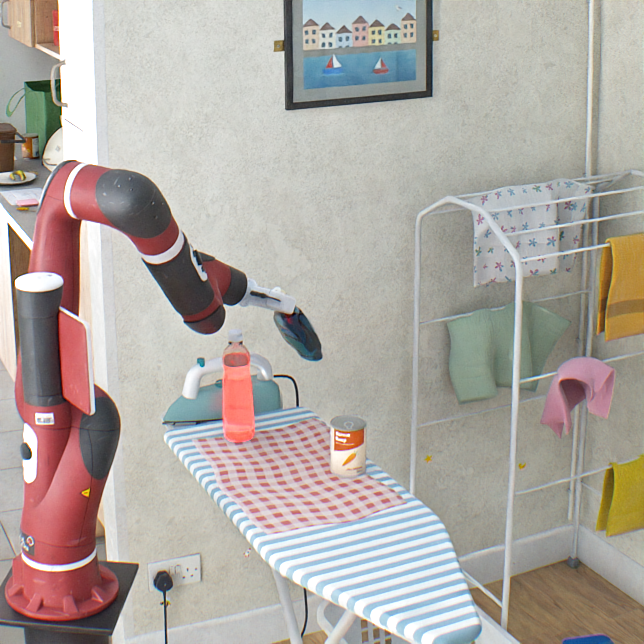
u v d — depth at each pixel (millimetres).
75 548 2065
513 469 2852
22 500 4113
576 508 3583
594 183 3362
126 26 2931
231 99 3058
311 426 2717
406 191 3286
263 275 3140
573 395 2991
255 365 2860
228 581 3190
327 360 3241
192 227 3049
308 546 2180
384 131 3240
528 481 3568
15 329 4749
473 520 3500
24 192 4836
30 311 2033
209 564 3162
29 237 4190
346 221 3221
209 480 2456
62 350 2050
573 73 3471
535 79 3419
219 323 2469
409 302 3326
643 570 3351
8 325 4853
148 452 3059
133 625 3089
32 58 5831
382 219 3265
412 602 1975
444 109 3308
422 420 3385
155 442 3064
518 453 3539
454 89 3315
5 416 4835
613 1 3433
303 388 3221
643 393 3369
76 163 2269
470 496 3485
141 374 3031
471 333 3313
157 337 3039
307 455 2568
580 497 3579
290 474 2479
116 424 2120
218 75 3038
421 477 3406
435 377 3387
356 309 3261
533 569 3602
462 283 3390
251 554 3210
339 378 3262
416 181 3295
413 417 3295
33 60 5834
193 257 2325
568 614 3337
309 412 2799
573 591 3462
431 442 3406
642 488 3012
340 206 3210
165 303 3039
